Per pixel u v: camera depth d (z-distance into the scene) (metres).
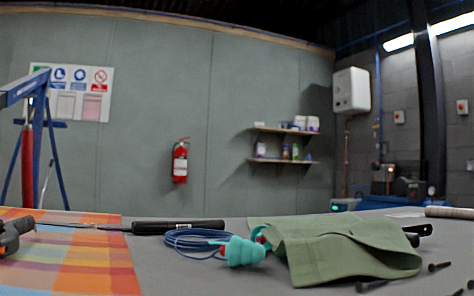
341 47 4.290
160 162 3.496
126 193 3.331
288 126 3.941
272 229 0.352
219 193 3.740
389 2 3.716
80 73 3.175
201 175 3.668
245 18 5.725
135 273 0.251
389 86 3.519
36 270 0.209
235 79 3.888
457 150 2.605
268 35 4.079
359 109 3.722
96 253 0.291
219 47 3.828
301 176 4.179
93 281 0.214
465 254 0.284
